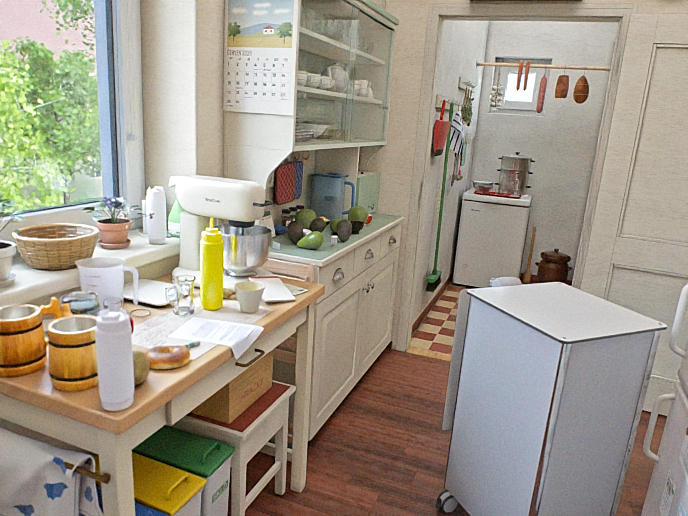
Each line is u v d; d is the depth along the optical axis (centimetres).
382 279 292.9
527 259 512.8
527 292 182.7
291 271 205.7
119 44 179.4
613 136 262.4
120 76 182.2
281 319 158.6
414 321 369.8
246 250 169.4
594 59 454.5
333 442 239.5
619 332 150.9
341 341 243.8
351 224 232.8
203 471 150.7
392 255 304.5
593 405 156.5
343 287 234.5
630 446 169.2
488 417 175.2
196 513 146.9
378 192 312.6
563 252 499.3
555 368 147.3
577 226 489.7
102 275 156.0
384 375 306.1
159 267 183.5
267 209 234.1
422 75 297.3
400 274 329.1
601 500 172.0
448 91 356.8
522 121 486.8
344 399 277.0
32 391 106.9
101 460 106.0
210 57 191.3
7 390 109.7
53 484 109.5
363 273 258.5
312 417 223.5
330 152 281.1
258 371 180.6
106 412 101.2
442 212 404.8
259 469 217.7
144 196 204.7
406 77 301.0
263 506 197.2
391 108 308.1
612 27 444.3
